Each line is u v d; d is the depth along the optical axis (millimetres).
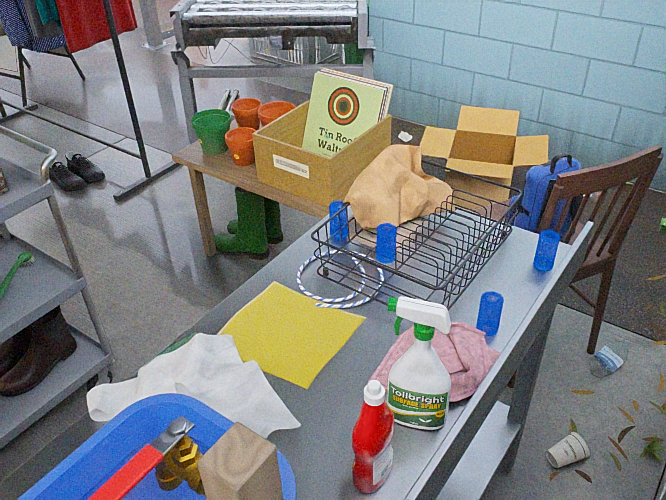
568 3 2997
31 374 2081
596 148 3291
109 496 504
